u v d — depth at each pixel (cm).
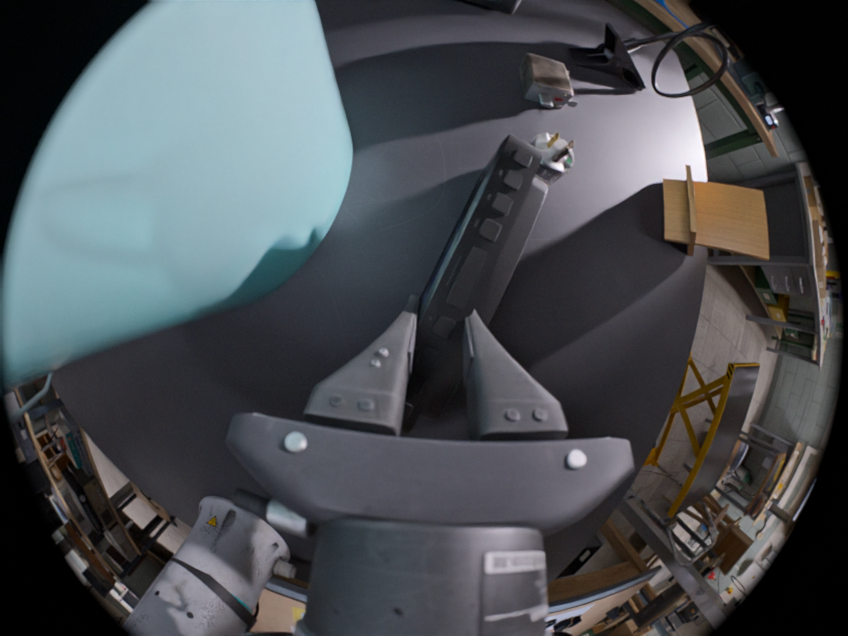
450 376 16.2
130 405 22.7
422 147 19.9
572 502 5.2
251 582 17.5
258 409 22.9
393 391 8.8
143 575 98.4
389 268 21.4
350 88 18.5
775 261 44.7
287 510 5.8
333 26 16.5
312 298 21.5
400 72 18.4
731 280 109.4
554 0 15.1
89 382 21.9
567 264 21.7
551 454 6.3
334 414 7.8
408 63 18.2
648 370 23.6
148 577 102.0
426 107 19.2
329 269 21.2
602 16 15.1
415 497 5.5
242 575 17.1
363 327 22.0
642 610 75.7
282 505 5.9
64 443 37.8
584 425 24.2
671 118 18.6
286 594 43.5
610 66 16.3
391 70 18.3
